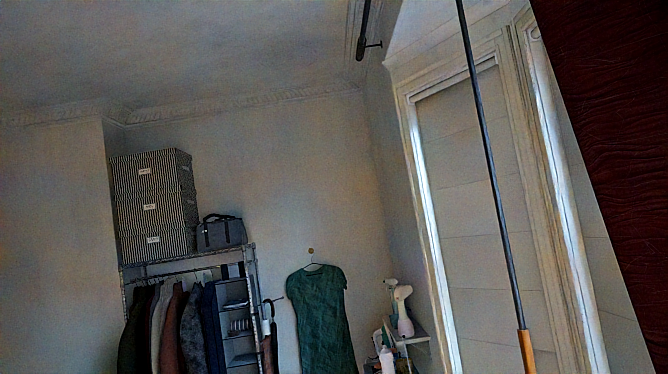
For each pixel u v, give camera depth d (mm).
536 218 1756
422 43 2165
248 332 3295
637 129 369
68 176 3349
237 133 3779
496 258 1972
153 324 3074
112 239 3309
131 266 3500
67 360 3224
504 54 1813
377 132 3298
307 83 3659
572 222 1616
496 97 1911
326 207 3729
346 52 3125
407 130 2310
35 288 3269
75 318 3252
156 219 3282
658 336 341
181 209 3293
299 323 3543
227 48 2769
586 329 1582
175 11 2247
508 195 1898
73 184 3344
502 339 1979
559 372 1769
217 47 2733
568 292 1642
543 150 1674
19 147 3366
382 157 3243
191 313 3104
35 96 3030
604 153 382
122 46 2524
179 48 2663
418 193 2281
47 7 2038
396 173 2731
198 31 2493
